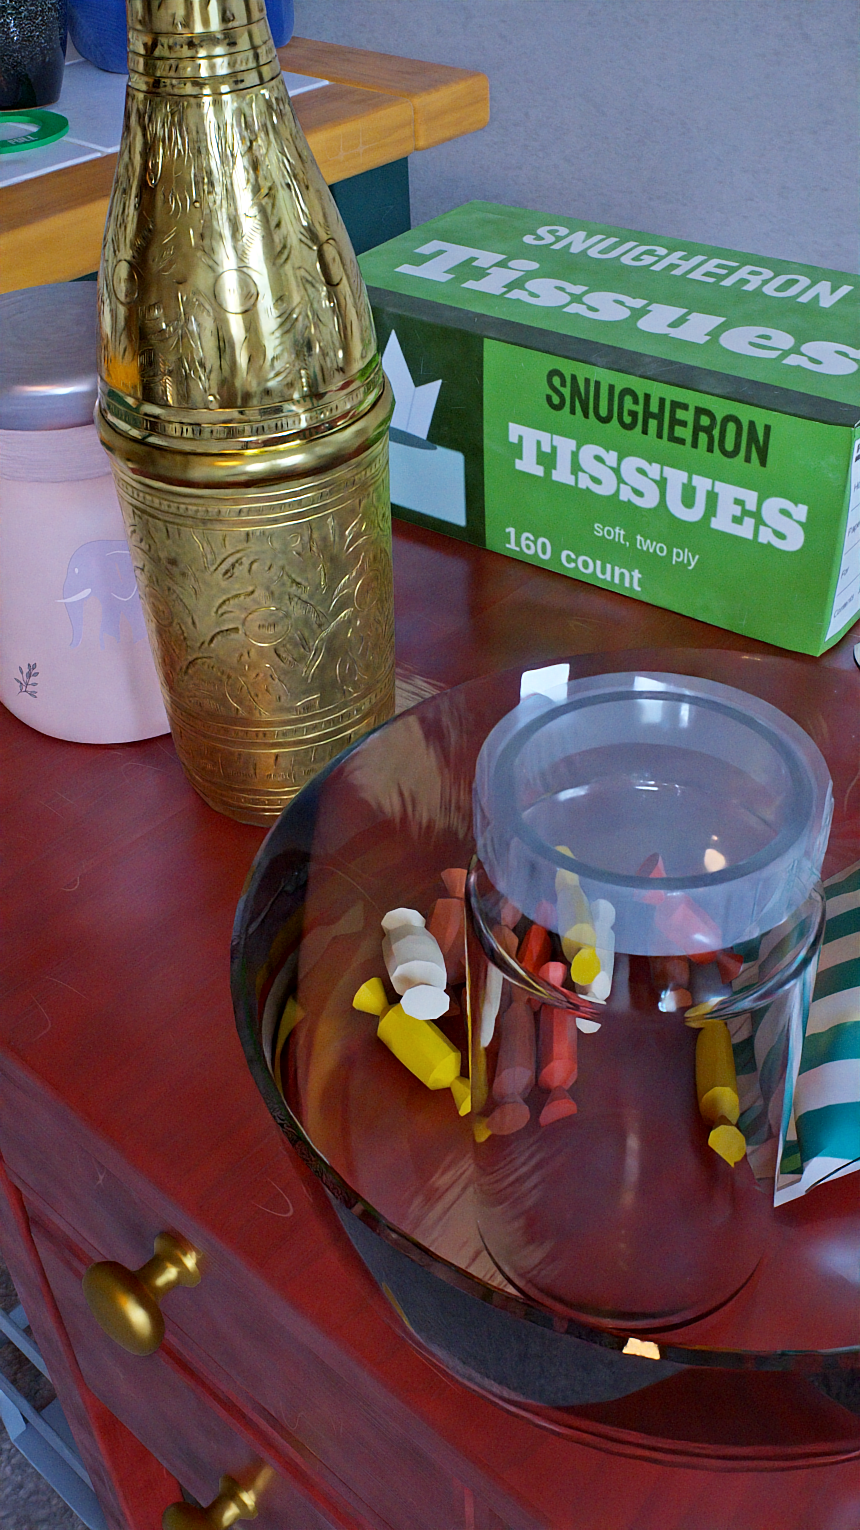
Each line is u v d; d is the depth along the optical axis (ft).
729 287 1.728
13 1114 1.538
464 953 1.202
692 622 1.677
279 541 1.195
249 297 1.086
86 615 1.414
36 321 1.394
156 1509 2.380
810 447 1.472
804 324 1.636
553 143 3.070
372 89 2.598
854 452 1.460
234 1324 1.365
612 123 2.949
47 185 2.222
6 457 1.347
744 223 2.858
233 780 1.370
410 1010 1.119
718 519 1.583
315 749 1.345
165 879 1.374
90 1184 1.467
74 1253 1.711
